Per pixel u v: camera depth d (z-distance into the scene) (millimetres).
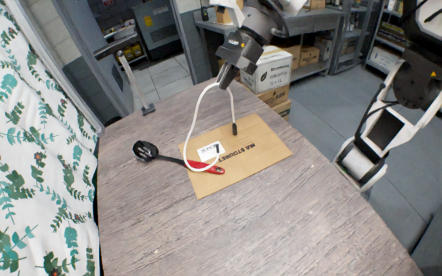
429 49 189
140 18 2556
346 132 1357
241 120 568
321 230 317
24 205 214
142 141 538
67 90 504
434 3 116
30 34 321
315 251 294
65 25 947
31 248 195
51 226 260
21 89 289
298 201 371
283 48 1569
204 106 660
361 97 1611
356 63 2039
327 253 284
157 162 526
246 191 415
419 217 740
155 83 2609
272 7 246
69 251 278
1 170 193
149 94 2409
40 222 237
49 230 251
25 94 302
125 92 2112
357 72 1949
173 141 570
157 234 383
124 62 534
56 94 462
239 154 484
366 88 1699
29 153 283
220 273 308
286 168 431
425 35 171
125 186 489
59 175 365
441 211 569
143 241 376
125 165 544
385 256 238
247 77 1220
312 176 401
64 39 1015
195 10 1346
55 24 898
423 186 850
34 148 299
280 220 354
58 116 455
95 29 1547
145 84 2673
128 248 368
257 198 398
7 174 204
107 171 542
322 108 1603
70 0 971
